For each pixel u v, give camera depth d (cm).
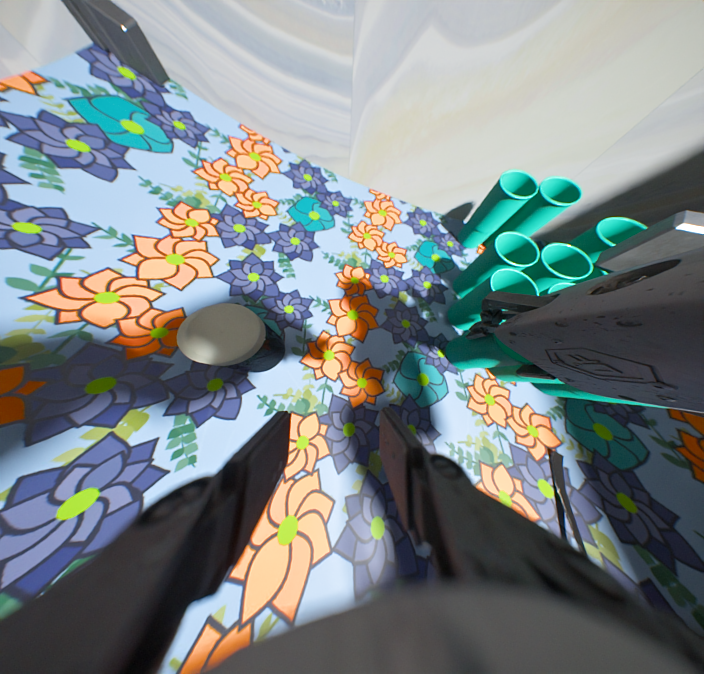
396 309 31.8
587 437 29.4
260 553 18.9
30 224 26.1
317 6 28.6
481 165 35.5
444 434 25.7
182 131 35.8
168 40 35.7
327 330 28.0
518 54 28.0
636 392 13.3
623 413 31.9
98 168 30.3
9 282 23.7
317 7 28.6
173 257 27.7
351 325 29.1
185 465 20.0
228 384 23.0
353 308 30.3
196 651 17.3
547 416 29.5
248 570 18.5
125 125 33.6
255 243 31.2
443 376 28.8
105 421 20.5
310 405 23.8
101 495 18.9
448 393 27.9
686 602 24.9
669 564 25.7
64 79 33.9
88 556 18.0
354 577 19.5
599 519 25.8
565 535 24.5
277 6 29.6
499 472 25.3
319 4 28.4
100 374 21.7
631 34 27.3
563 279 26.9
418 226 40.6
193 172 33.5
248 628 17.8
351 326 29.0
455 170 36.5
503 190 31.7
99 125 32.6
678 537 26.9
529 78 29.0
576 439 29.0
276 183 36.8
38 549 18.0
